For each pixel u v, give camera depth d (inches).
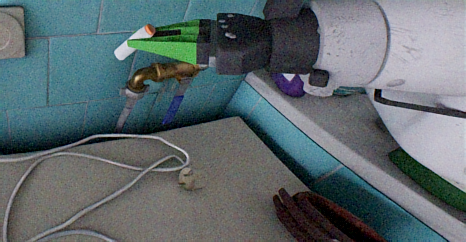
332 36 6.85
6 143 20.46
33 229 13.23
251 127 20.79
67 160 16.98
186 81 15.40
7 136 19.95
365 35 6.52
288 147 17.71
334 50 6.84
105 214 13.98
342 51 6.76
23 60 15.97
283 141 18.05
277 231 13.19
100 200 14.69
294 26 7.59
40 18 14.54
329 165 15.43
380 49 6.40
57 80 17.43
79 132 21.24
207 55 9.03
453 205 12.21
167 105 21.41
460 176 7.29
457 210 12.22
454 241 11.99
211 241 12.73
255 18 9.35
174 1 15.42
